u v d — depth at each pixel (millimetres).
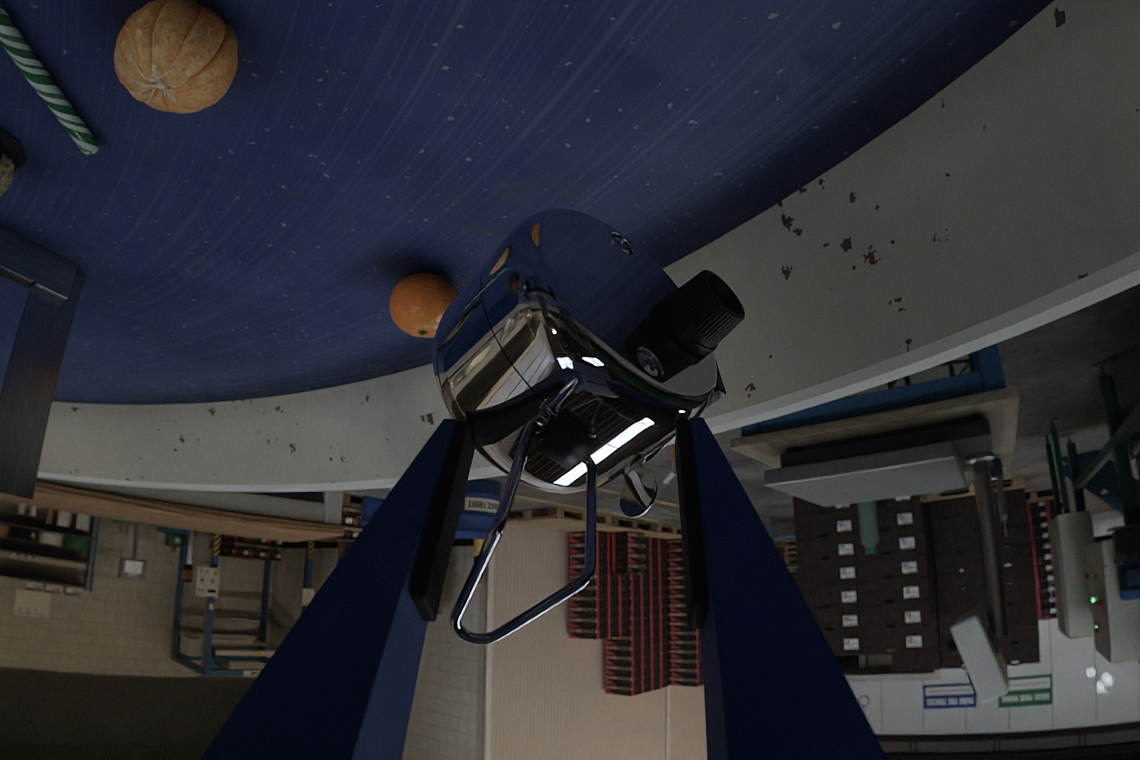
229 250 435
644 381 88
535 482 101
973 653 984
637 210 394
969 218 274
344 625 66
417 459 90
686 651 9835
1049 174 231
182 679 9560
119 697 8583
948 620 6303
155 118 294
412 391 687
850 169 331
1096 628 2534
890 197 313
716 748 58
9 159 291
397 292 457
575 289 90
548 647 8488
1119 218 204
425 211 397
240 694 10343
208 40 220
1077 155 216
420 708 8013
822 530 5724
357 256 450
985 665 962
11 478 378
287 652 63
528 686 8016
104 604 8828
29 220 373
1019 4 209
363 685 60
